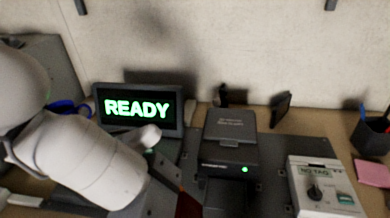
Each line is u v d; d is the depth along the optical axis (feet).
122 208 0.858
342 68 2.410
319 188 1.633
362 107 2.024
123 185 0.787
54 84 2.751
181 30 2.483
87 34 2.728
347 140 2.259
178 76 2.849
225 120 1.930
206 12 2.320
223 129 1.833
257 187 1.844
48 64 2.645
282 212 1.669
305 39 2.301
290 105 2.803
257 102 2.866
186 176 1.989
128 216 0.835
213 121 1.928
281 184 1.868
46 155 0.653
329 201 1.546
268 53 2.459
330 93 2.608
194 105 2.814
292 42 2.343
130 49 2.743
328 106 2.714
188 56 2.657
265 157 2.121
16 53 0.566
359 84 2.481
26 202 1.811
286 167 1.933
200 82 2.843
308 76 2.533
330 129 2.408
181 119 2.177
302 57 2.417
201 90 2.913
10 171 2.162
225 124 1.885
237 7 2.237
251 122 1.888
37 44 2.482
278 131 2.427
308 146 2.208
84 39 2.778
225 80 2.759
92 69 3.034
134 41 2.669
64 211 1.772
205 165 1.656
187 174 2.007
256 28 2.324
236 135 1.765
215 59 2.616
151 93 2.145
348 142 2.235
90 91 3.275
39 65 0.614
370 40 2.197
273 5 2.168
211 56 2.603
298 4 2.124
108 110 2.297
